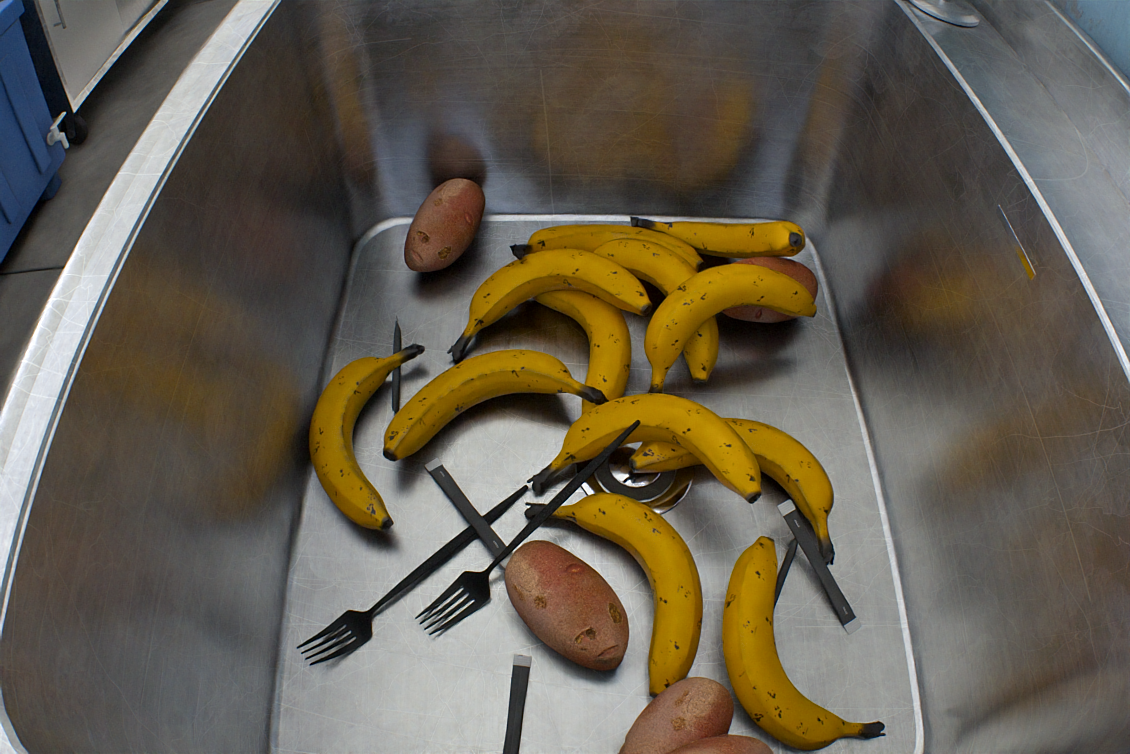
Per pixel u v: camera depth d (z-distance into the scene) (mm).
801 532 516
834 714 432
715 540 532
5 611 198
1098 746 230
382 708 448
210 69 406
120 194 330
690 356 604
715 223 684
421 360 623
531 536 531
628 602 502
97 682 250
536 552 474
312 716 440
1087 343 312
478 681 464
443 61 592
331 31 549
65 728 210
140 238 319
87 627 252
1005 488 384
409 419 543
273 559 477
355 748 429
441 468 557
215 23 2250
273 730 428
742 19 564
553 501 512
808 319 662
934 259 480
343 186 654
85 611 253
